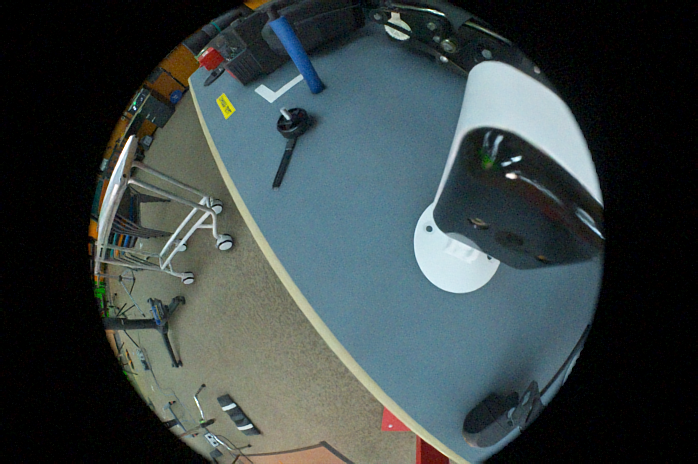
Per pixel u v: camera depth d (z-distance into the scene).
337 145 0.150
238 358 1.135
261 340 1.111
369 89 0.154
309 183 0.151
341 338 0.128
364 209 0.137
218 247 1.179
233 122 0.192
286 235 0.148
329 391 0.967
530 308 0.098
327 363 0.999
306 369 1.019
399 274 0.126
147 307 1.564
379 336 0.122
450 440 0.091
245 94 0.200
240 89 0.208
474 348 0.105
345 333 0.128
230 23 0.108
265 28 0.121
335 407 0.941
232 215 1.304
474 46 0.080
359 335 0.125
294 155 0.159
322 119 0.159
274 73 0.195
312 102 0.166
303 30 0.124
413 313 0.120
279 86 0.184
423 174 0.131
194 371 1.236
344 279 0.133
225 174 0.182
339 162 0.147
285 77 0.186
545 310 0.093
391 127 0.142
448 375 0.106
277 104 0.178
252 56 0.158
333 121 0.155
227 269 1.248
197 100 0.251
